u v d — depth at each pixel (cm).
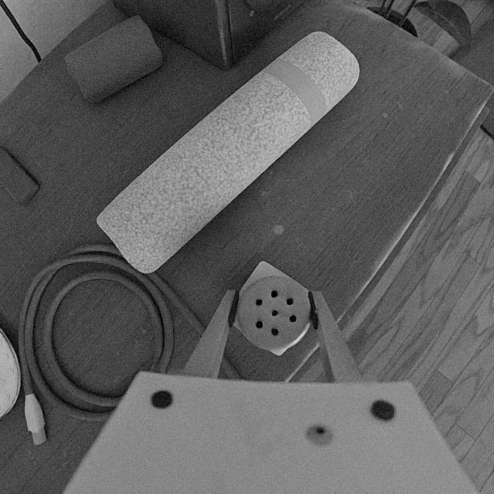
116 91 31.1
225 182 22.5
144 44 27.5
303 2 32.2
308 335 24.4
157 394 8.1
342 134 28.0
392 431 6.4
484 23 86.2
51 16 38.6
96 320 26.6
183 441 6.7
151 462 6.1
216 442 6.7
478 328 66.8
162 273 26.9
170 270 26.9
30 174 30.9
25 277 28.3
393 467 5.6
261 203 27.4
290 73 23.1
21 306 27.7
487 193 74.0
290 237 26.4
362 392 7.9
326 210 26.6
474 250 71.2
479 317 67.3
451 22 55.0
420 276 71.7
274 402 7.9
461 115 27.1
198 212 22.5
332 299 24.8
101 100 31.9
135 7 31.2
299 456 6.1
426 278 71.4
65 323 26.8
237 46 27.7
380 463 5.7
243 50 29.0
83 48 27.4
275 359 24.2
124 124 30.8
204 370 11.3
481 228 72.2
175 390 8.5
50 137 31.7
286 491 5.4
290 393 8.2
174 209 21.9
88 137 31.0
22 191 29.1
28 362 25.6
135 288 26.1
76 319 26.8
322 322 14.4
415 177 26.2
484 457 60.3
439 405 64.0
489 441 60.9
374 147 27.3
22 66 40.3
